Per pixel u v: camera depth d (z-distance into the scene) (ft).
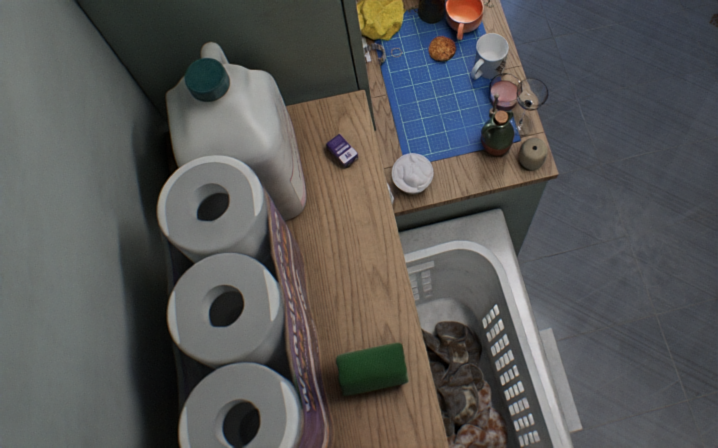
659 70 10.220
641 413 8.327
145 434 2.543
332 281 3.390
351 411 3.157
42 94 2.315
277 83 3.708
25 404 1.803
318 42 3.475
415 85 6.317
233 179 2.545
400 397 3.186
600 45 10.365
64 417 1.987
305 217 3.516
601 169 9.568
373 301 3.357
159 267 3.123
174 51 3.249
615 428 8.247
